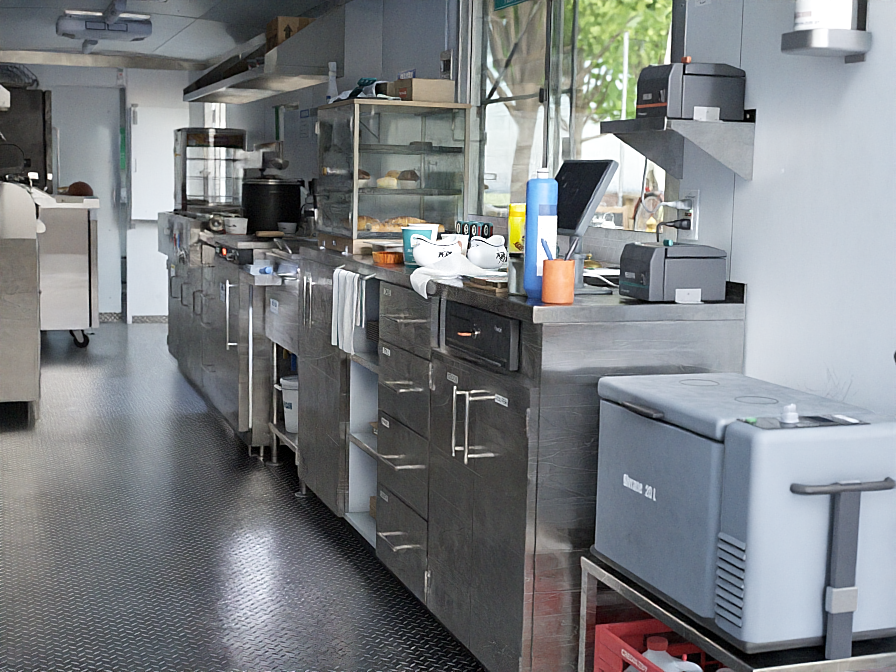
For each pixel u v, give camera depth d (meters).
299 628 3.308
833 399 2.445
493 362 2.738
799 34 2.297
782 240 2.593
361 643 3.212
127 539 4.074
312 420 4.376
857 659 2.088
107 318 9.844
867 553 2.105
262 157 7.106
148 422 5.984
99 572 3.732
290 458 5.291
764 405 2.250
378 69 5.290
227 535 4.144
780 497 2.034
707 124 2.637
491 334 2.766
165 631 3.265
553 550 2.632
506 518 2.708
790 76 2.555
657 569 2.324
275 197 6.107
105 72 9.559
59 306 8.272
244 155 7.597
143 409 6.309
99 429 5.797
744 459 2.044
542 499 2.609
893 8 2.258
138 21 7.402
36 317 5.947
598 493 2.548
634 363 2.641
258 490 4.744
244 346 5.157
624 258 2.761
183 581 3.668
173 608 3.438
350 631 3.295
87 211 8.257
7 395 5.948
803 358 2.534
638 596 2.385
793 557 2.057
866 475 2.085
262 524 4.284
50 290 8.241
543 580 2.633
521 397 2.617
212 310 6.092
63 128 9.565
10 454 5.248
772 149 2.620
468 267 3.226
